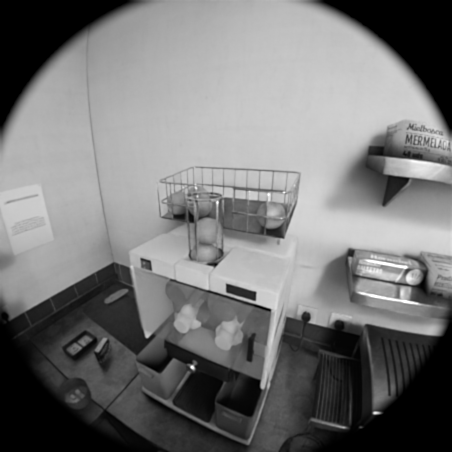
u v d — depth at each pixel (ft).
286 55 2.128
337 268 2.643
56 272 3.506
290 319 3.175
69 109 3.249
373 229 2.324
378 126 1.994
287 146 2.447
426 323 2.324
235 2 2.109
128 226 4.080
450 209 1.895
